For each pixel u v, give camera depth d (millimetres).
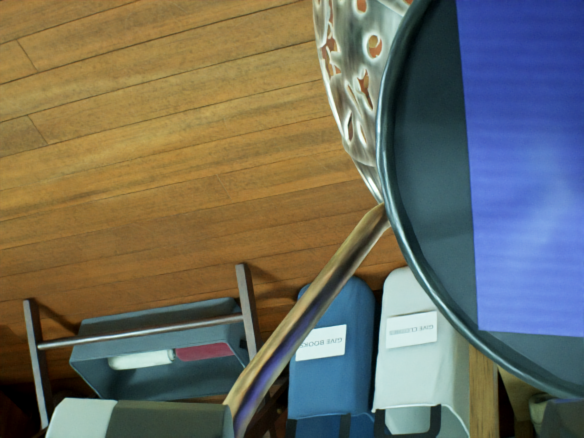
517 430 2130
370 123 184
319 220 1971
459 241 146
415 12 131
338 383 1903
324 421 2141
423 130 140
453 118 138
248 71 1700
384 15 169
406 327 1920
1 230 2085
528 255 142
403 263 2049
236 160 1866
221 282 2149
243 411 117
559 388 148
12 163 1923
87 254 2119
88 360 2304
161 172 1907
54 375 2514
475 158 138
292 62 1676
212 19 1620
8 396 2628
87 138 1854
